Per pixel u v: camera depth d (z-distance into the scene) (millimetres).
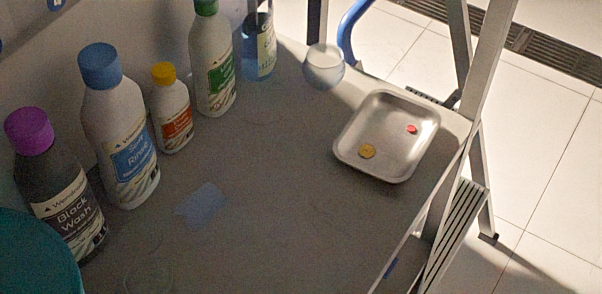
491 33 943
